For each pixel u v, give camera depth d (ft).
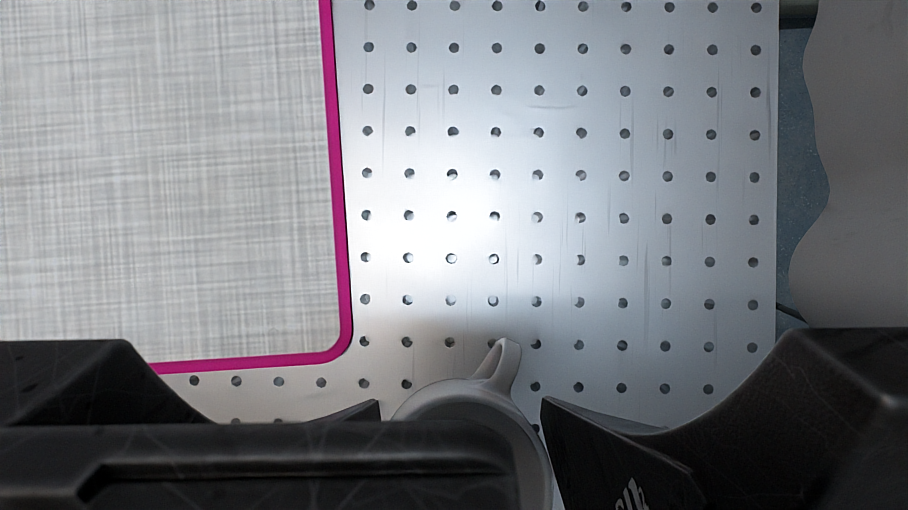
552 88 0.719
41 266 0.718
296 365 0.712
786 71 3.543
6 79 0.720
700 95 0.716
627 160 0.717
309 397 0.722
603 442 0.280
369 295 0.721
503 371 0.438
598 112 0.718
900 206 0.584
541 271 0.718
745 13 0.715
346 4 0.724
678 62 0.716
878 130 0.606
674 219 0.715
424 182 0.721
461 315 0.719
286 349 0.712
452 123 0.721
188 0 0.716
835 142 0.677
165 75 0.716
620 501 0.254
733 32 0.715
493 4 0.727
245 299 0.713
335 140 0.712
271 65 0.714
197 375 0.725
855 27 0.619
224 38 0.715
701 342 0.714
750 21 0.715
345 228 0.714
